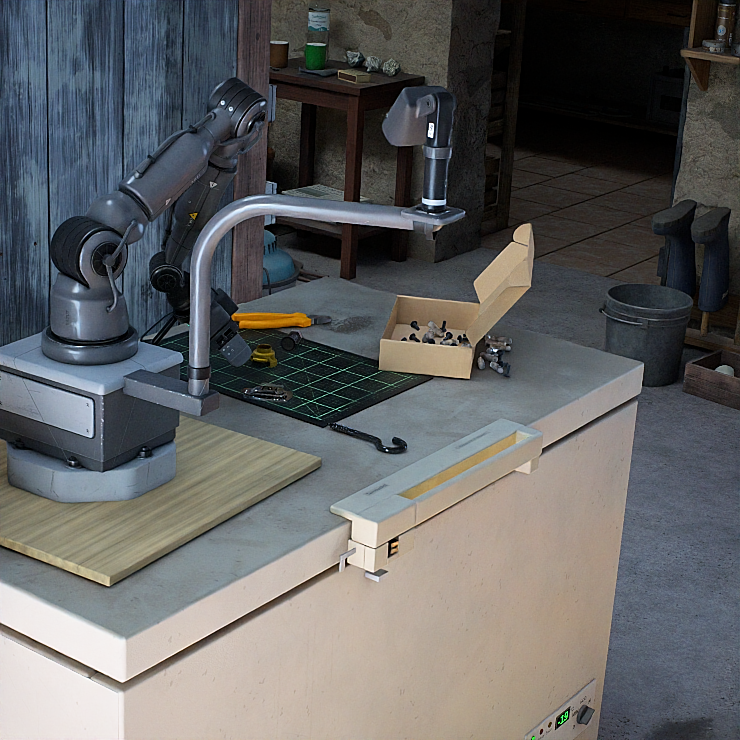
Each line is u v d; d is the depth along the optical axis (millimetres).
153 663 1901
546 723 2880
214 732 2046
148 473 2173
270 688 2126
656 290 5346
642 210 7406
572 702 2953
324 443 2416
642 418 4939
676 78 8457
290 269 4855
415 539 2341
